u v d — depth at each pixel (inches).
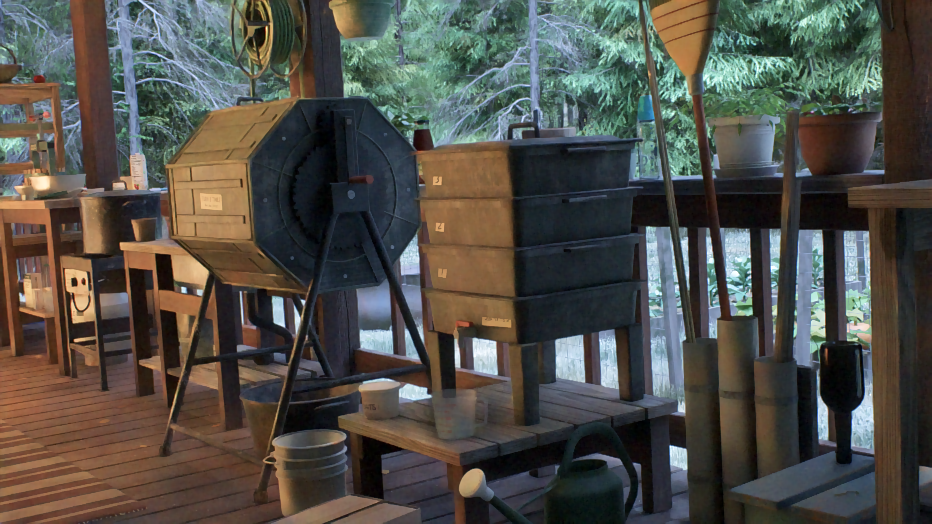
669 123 957.36
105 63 251.04
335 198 123.59
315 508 91.88
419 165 153.80
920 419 91.49
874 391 72.75
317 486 112.84
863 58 868.60
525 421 101.95
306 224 123.76
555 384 119.70
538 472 122.94
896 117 90.40
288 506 113.82
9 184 1013.06
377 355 167.72
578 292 104.27
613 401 110.55
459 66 1100.61
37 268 317.74
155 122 1005.08
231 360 154.43
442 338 111.93
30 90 252.14
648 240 851.98
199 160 132.19
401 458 134.67
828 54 1005.82
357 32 156.44
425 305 158.64
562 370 347.87
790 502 81.58
